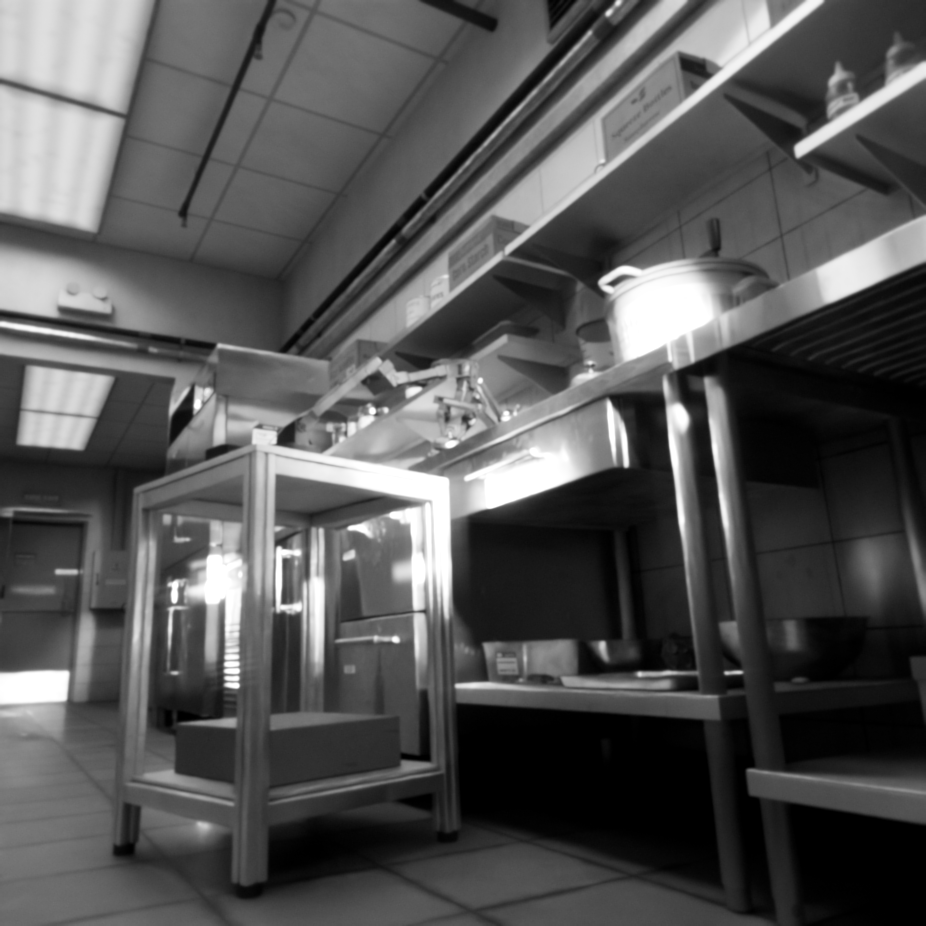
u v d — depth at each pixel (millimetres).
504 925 1031
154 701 4315
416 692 1836
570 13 2714
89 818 1855
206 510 1756
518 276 2601
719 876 1217
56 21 3220
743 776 1827
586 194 2146
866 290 1049
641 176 2073
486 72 3260
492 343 2431
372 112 3895
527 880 1230
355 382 1839
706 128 1889
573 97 2613
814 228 1811
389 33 3405
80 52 3387
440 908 1109
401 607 1945
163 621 4295
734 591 1095
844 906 1060
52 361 4715
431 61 3574
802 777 976
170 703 3936
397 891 1196
